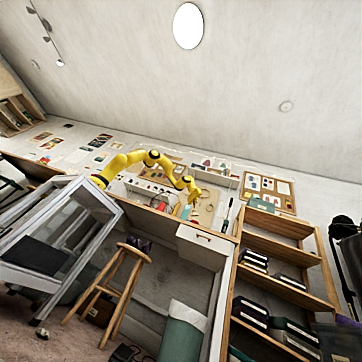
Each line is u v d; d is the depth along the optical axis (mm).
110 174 1226
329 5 1324
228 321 1029
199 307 1342
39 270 798
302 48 1514
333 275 1497
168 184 2252
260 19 1486
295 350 977
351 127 1798
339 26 1373
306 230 1511
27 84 3370
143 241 1722
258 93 1882
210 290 1417
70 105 3319
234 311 1136
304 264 1431
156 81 2250
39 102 3651
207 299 1376
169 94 2314
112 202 1060
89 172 2463
